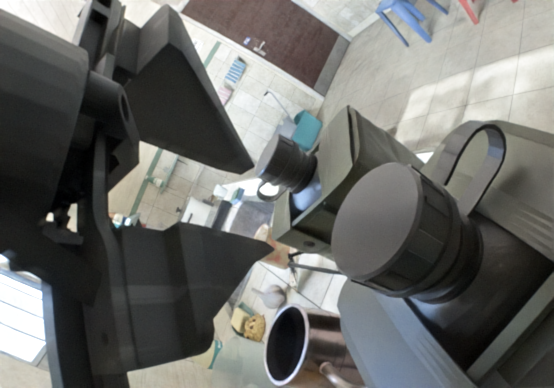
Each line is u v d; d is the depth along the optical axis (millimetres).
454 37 1776
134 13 2500
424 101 1837
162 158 2871
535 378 100
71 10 1864
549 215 94
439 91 1735
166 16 83
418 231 89
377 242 100
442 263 96
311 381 276
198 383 616
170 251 61
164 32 80
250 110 3220
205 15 2842
